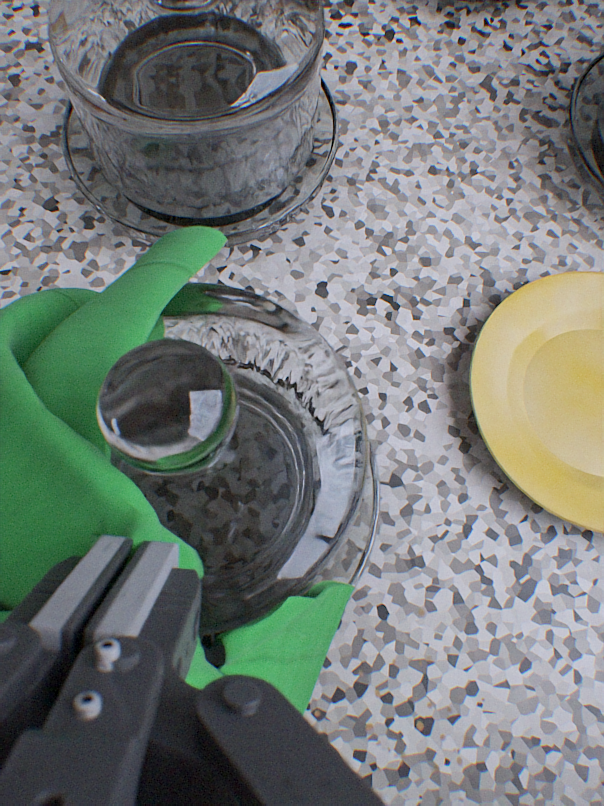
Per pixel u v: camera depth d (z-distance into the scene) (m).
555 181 0.297
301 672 0.184
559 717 0.219
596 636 0.229
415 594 0.232
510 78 0.317
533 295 0.264
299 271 0.275
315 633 0.187
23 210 0.281
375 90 0.312
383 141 0.301
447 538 0.239
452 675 0.223
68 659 0.100
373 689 0.220
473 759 0.214
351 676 0.221
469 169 0.297
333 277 0.275
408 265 0.278
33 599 0.113
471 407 0.257
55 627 0.099
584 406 0.254
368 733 0.215
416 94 0.312
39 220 0.280
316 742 0.079
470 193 0.292
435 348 0.265
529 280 0.278
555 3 0.337
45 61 0.311
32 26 0.319
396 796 0.209
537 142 0.304
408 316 0.270
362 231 0.283
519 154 0.301
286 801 0.070
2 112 0.299
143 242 0.278
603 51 0.326
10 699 0.085
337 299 0.271
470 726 0.217
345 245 0.281
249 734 0.080
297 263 0.277
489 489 0.246
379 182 0.293
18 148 0.293
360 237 0.282
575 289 0.266
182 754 0.082
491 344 0.255
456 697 0.220
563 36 0.329
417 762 0.213
